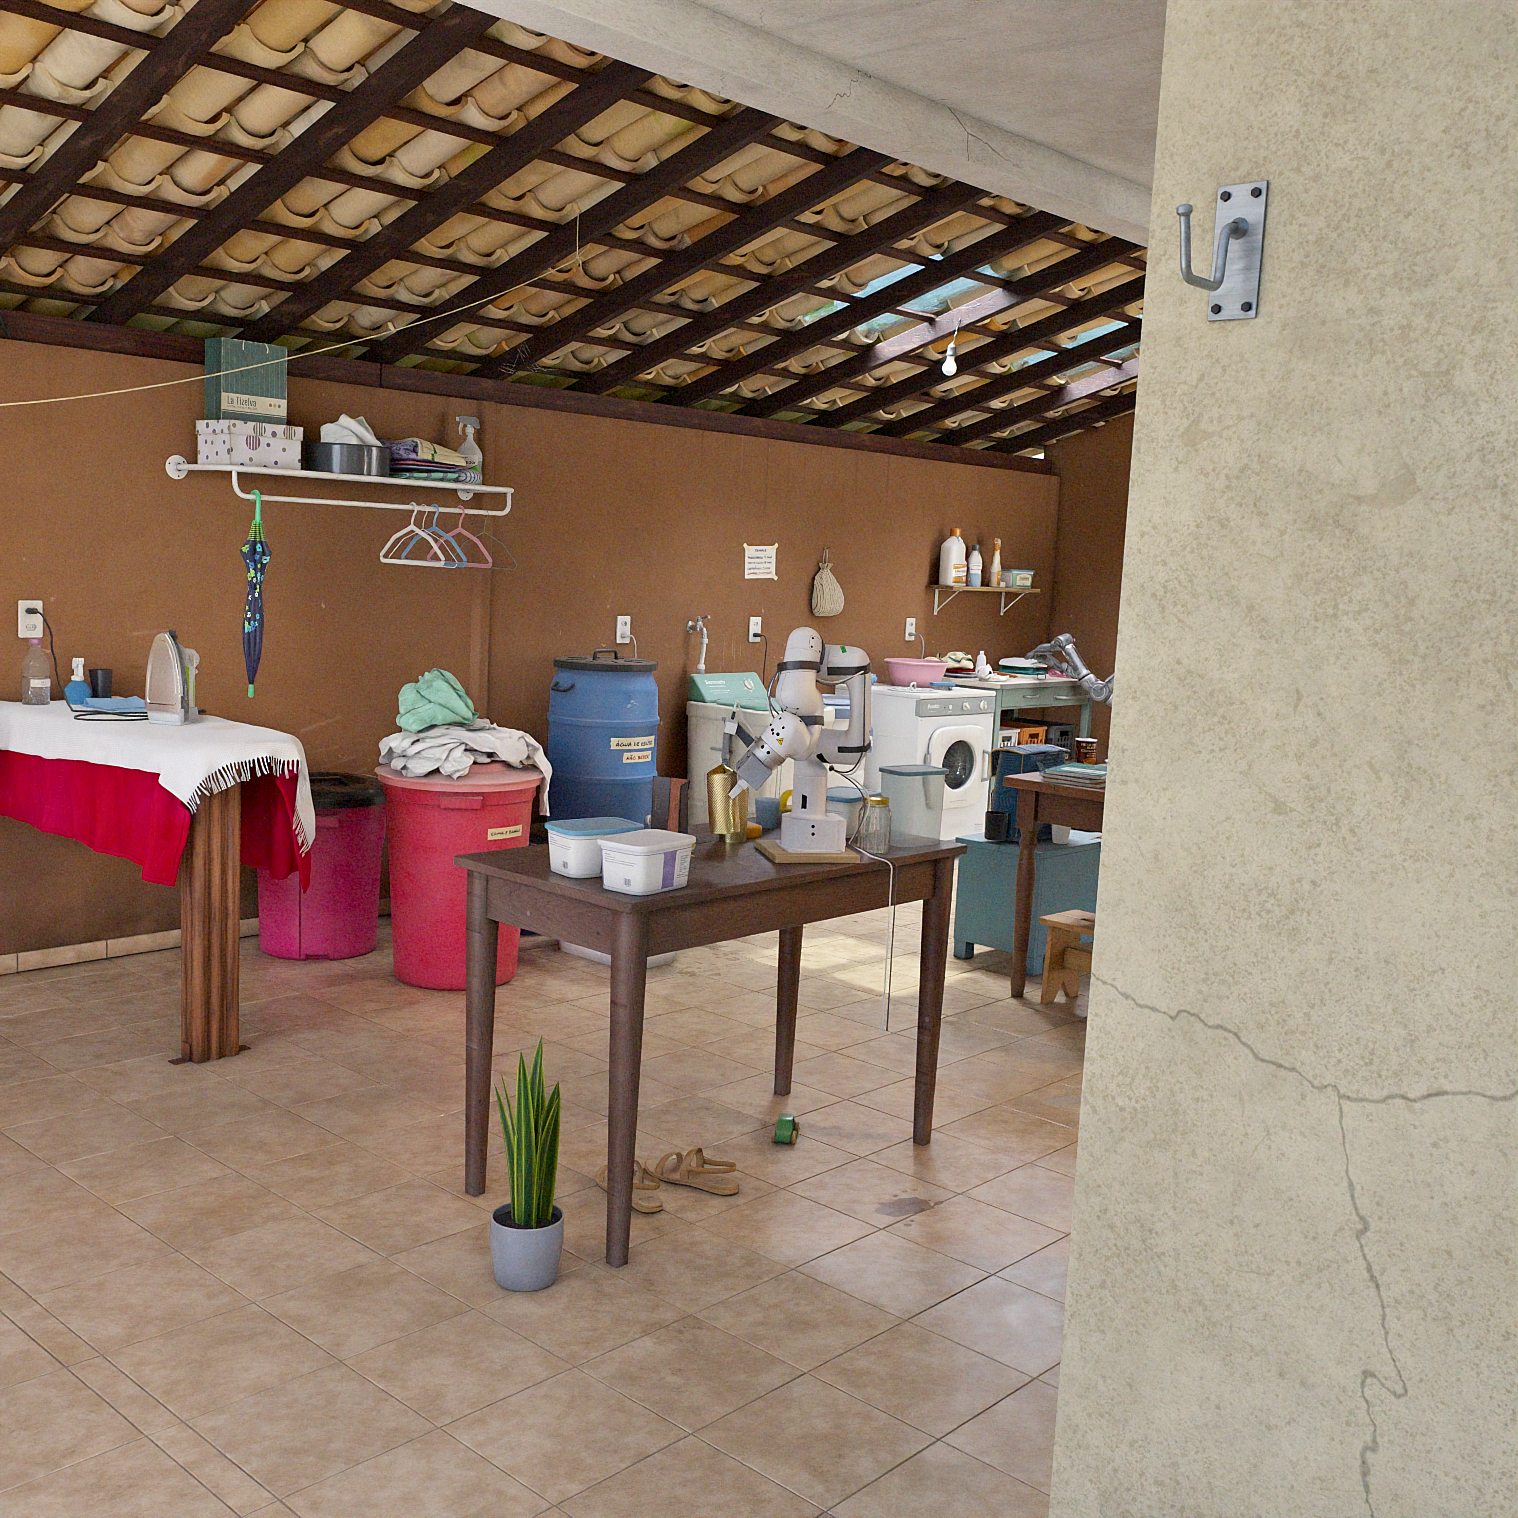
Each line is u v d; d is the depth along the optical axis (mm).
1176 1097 1659
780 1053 4350
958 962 5924
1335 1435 1564
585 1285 3184
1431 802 1463
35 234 4835
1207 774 1613
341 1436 2608
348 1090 4235
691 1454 2607
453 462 5827
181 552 5411
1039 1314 3157
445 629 6255
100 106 4057
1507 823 1419
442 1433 2632
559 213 5192
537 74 4333
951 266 6094
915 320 6927
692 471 7142
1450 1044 1465
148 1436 2583
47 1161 3666
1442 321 1430
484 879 3483
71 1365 2790
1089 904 6007
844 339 6979
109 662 5274
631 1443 2630
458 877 5136
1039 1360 2974
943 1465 2611
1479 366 1411
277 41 3978
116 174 4517
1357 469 1490
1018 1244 3480
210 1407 2675
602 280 5885
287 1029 4727
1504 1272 1445
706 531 7254
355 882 5509
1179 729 1631
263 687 5702
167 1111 4016
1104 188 4986
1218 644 1596
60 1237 3281
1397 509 1467
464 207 4804
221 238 4731
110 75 4087
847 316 6454
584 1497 2475
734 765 6996
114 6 3711
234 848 4382
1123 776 1678
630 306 5831
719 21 3701
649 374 6976
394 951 5303
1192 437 1601
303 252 5175
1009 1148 4052
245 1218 3415
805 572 7793
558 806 6461
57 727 4604
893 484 8215
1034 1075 4649
